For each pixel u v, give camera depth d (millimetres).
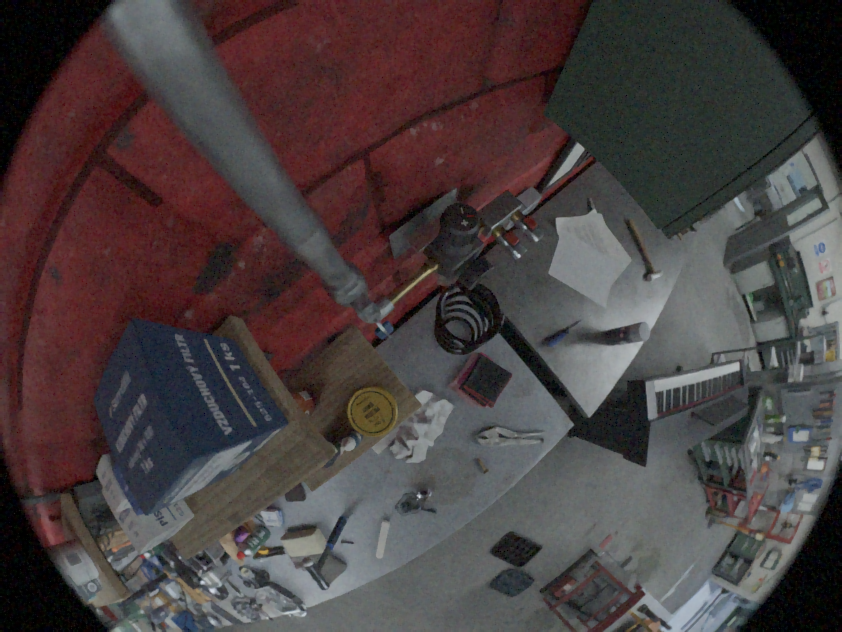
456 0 93
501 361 860
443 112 224
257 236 197
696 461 1585
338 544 732
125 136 52
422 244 363
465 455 807
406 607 1378
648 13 68
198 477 107
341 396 495
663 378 1107
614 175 285
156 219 104
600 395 843
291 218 105
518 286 905
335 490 774
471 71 172
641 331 683
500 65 190
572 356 866
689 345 1798
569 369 858
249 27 58
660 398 977
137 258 100
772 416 735
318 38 84
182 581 554
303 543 674
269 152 74
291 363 484
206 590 531
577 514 1549
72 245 50
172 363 110
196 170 100
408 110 182
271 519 696
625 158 251
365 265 379
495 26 131
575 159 697
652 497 1545
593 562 1442
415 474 793
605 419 1286
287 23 67
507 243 384
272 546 713
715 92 80
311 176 176
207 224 137
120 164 60
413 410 494
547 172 674
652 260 946
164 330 117
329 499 767
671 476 1574
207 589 538
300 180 171
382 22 93
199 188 111
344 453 476
